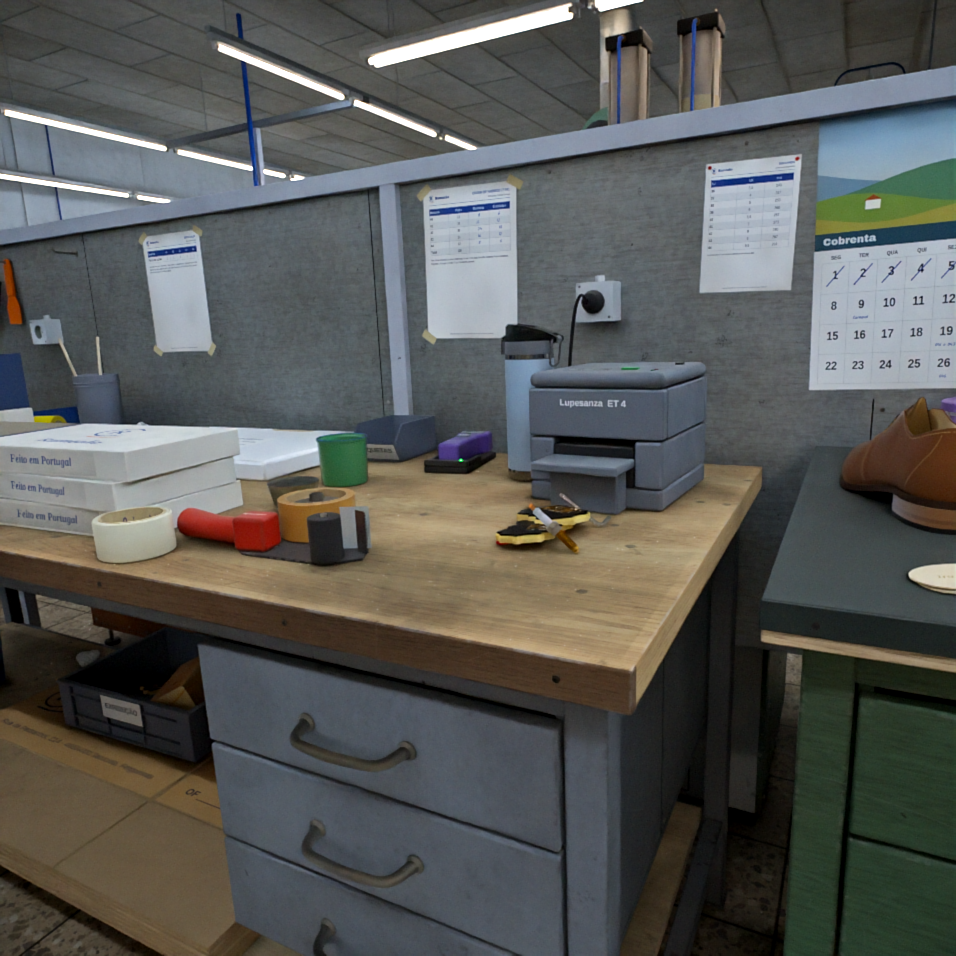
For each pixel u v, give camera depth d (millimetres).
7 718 1650
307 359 1696
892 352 1136
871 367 1154
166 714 1447
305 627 684
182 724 1422
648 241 1275
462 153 1383
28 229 2047
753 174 1175
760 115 1135
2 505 1030
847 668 571
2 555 914
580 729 606
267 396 1781
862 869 594
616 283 1292
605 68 3680
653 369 956
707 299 1250
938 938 577
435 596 696
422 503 1064
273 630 706
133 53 6452
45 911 1431
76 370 2114
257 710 791
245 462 1281
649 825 948
